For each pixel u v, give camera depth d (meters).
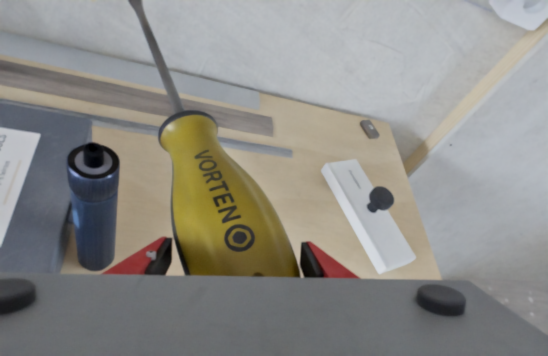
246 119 0.622
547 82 0.705
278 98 0.693
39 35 0.571
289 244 0.132
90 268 0.395
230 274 0.116
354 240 0.573
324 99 0.741
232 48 0.626
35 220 0.371
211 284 0.051
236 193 0.131
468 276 1.691
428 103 0.782
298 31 0.615
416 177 0.914
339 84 0.714
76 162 0.282
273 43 0.627
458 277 1.675
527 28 0.610
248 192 0.134
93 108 0.526
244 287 0.051
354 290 0.052
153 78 0.595
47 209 0.381
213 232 0.122
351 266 0.543
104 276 0.050
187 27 0.588
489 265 1.606
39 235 0.365
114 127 0.521
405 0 0.592
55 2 0.535
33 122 0.429
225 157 0.147
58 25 0.562
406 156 0.920
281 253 0.126
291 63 0.664
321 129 0.690
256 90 0.703
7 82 0.495
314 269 0.115
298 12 0.588
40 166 0.403
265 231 0.125
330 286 0.053
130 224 0.454
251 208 0.129
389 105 0.774
